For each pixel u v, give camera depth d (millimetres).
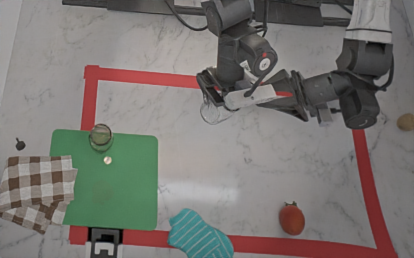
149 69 1068
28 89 1034
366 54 706
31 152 962
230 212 911
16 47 1088
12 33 1073
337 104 1037
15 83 1041
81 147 967
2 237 875
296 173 954
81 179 933
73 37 1106
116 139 977
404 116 990
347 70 720
